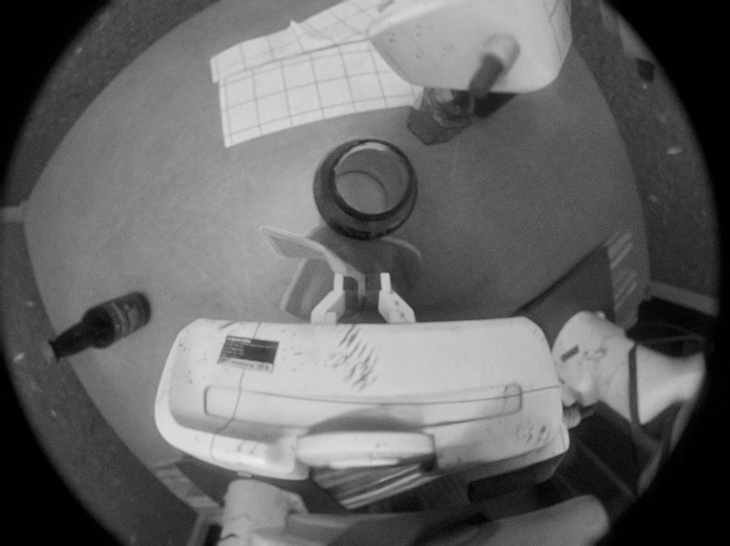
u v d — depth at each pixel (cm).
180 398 9.3
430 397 10.5
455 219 39.3
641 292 45.5
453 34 6.4
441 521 5.2
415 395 10.6
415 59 8.7
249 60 32.7
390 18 7.1
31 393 21.2
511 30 5.3
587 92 36.8
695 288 27.3
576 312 38.5
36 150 24.1
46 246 33.8
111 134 32.6
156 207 35.9
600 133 38.4
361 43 33.9
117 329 28.5
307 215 37.9
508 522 5.4
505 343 12.0
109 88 30.5
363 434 8.0
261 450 7.6
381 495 42.8
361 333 12.7
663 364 17.5
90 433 33.5
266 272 38.7
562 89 36.6
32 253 33.3
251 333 12.6
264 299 39.2
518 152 38.3
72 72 18.9
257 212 37.3
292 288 38.9
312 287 35.5
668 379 15.2
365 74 35.0
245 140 35.5
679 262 32.4
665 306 65.2
